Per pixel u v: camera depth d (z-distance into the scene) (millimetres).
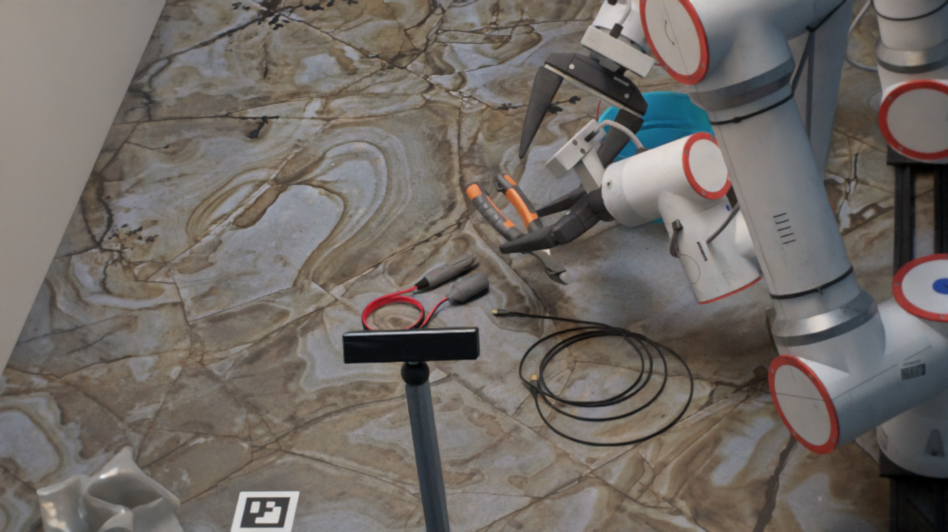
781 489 2873
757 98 2619
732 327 3109
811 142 2844
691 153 2898
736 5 2589
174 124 3593
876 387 2683
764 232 2665
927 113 3095
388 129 3528
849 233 3234
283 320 3212
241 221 3391
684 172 2888
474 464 2960
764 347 3073
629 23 3143
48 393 3145
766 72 2608
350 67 3664
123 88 3661
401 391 3078
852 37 3590
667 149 2920
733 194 3325
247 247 3343
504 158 3443
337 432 3030
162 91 3665
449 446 2989
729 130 2641
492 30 3703
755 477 2893
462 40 3690
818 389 2669
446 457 2975
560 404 3029
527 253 3270
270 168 3482
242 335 3197
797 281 2667
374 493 2938
